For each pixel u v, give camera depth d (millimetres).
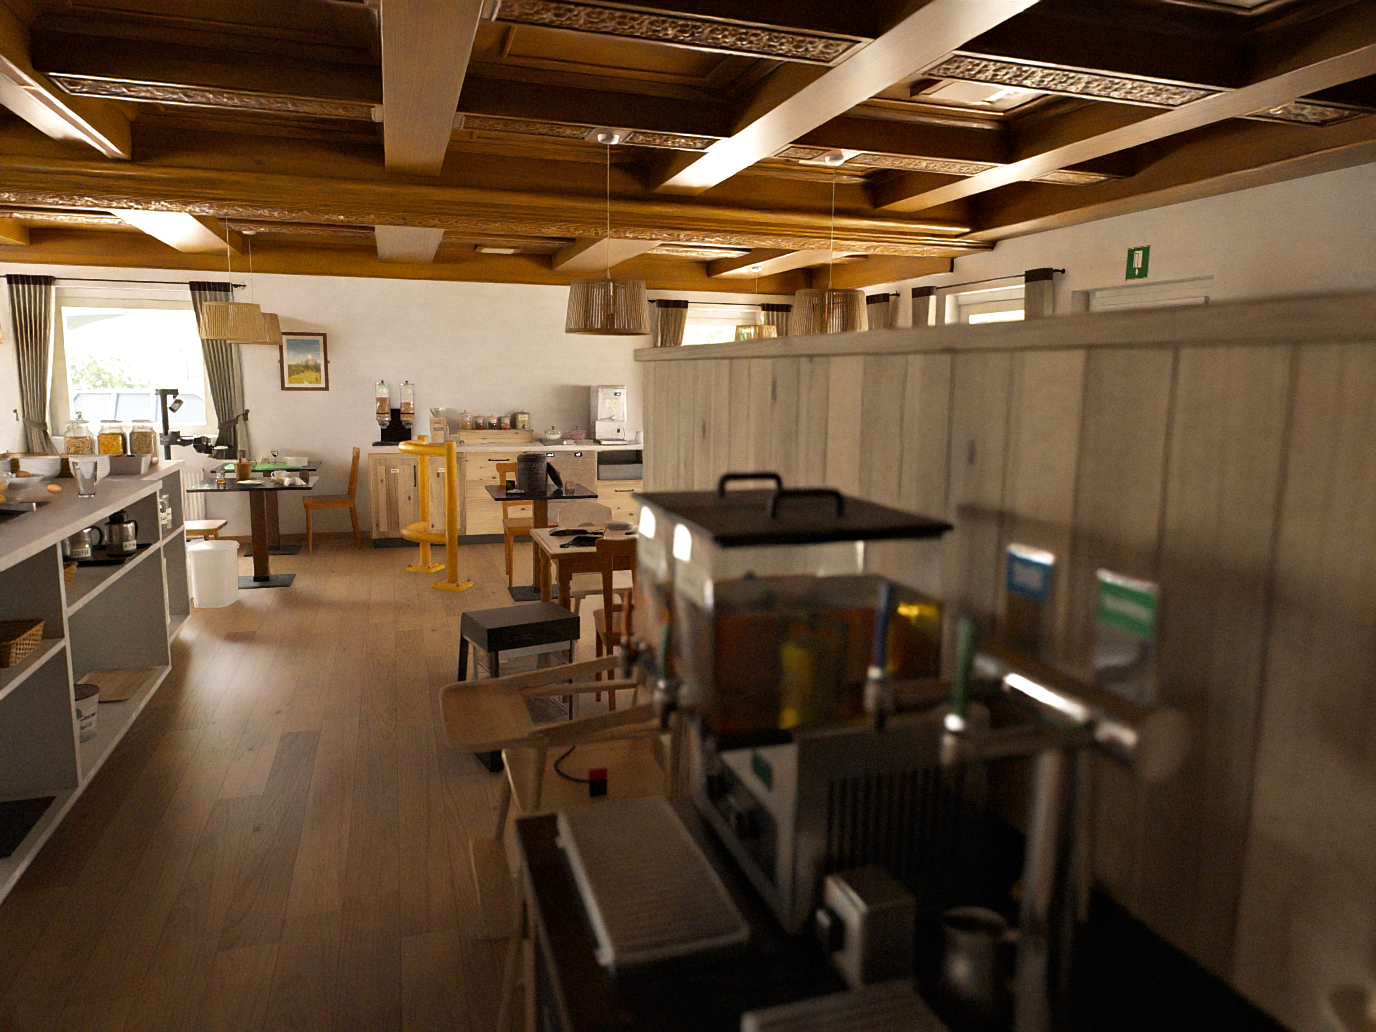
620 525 4883
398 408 8445
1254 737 882
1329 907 813
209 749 3831
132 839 3095
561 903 1192
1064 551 1120
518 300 8758
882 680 830
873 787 1104
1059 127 4496
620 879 1242
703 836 1369
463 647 3834
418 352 8550
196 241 7078
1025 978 860
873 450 1558
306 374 8268
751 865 1211
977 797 1154
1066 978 842
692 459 2503
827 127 4530
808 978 1042
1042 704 823
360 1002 2314
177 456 8063
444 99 3819
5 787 3146
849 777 1091
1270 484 854
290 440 8324
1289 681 842
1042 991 848
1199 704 938
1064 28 3281
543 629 3633
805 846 1087
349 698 4444
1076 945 840
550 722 3772
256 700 4401
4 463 4152
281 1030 2213
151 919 2650
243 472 6837
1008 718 1234
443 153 4774
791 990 1029
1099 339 1020
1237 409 884
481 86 4018
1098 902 1068
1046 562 846
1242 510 883
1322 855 817
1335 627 799
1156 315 943
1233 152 4507
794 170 5957
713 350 2237
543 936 1140
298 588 6645
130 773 3596
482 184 5444
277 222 6959
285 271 8084
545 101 4108
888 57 3244
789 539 1030
